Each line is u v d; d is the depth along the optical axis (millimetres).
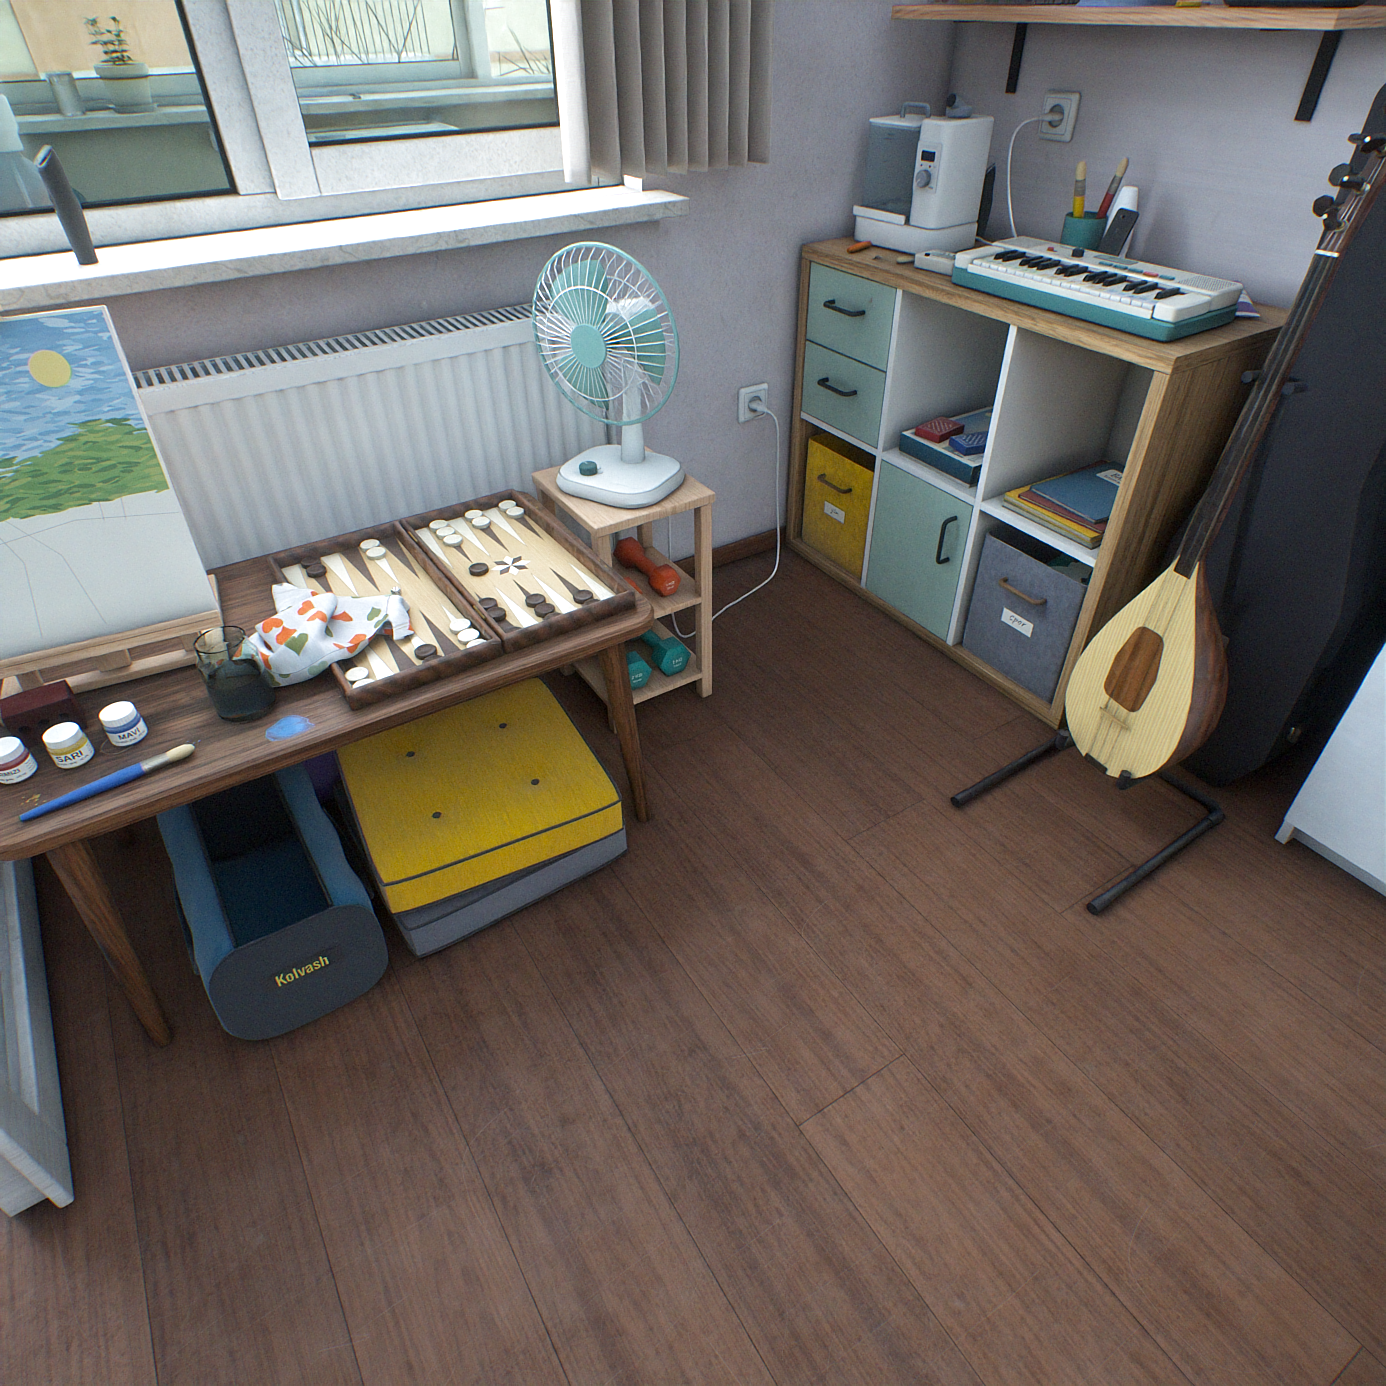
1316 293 1136
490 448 1716
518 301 1719
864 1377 986
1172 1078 1250
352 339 1537
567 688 1960
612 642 1330
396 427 1598
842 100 1867
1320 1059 1270
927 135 1744
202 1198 1139
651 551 1911
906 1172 1155
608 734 1838
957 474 1855
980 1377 985
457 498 1731
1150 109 1650
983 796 1687
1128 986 1365
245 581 1447
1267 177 1528
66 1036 1318
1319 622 1421
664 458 1687
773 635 2111
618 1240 1096
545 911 1487
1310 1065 1263
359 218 1558
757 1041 1300
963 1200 1128
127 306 1393
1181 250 1689
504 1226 1110
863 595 2226
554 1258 1081
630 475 1630
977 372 2029
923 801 1678
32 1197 1116
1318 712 1617
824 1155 1173
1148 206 1712
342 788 1605
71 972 1404
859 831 1620
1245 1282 1054
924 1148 1179
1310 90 1431
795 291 2052
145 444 1143
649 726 1856
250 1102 1237
